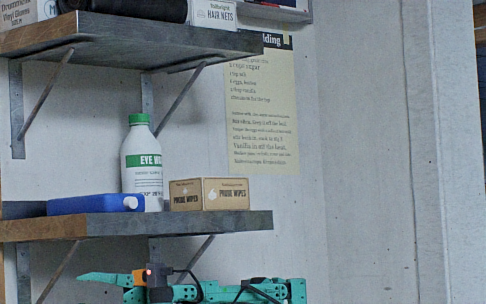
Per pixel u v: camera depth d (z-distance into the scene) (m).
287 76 2.500
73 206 1.939
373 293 2.449
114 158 2.150
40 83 2.049
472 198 2.387
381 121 2.441
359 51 2.486
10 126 1.997
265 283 1.792
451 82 2.373
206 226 1.944
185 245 2.253
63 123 2.076
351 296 2.491
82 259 2.078
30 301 1.989
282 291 1.746
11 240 1.911
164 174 2.232
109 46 1.948
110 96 2.157
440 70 2.349
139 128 2.115
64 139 2.074
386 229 2.428
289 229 2.463
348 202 2.501
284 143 2.474
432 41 2.348
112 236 2.130
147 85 2.218
